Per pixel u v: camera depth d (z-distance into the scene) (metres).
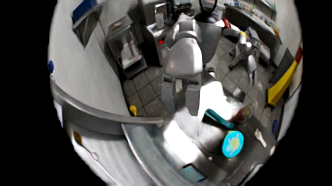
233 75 1.470
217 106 0.462
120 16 1.493
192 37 0.203
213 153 0.270
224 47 2.024
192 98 0.156
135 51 1.644
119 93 1.099
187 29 0.217
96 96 0.454
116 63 1.754
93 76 0.530
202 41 0.512
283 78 0.480
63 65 0.129
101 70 0.779
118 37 1.672
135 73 1.547
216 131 0.359
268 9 1.000
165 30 1.388
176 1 1.500
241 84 1.306
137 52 1.617
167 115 0.463
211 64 1.717
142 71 1.739
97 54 0.794
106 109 0.518
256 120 0.300
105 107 0.519
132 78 1.631
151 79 1.601
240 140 0.226
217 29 0.464
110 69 1.156
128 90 1.450
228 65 1.575
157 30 1.382
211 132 0.362
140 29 1.980
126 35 1.796
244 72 1.462
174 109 0.193
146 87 1.492
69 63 0.201
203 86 0.570
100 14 1.134
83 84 0.325
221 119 0.356
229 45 2.064
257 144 0.170
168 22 1.525
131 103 1.280
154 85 1.515
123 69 1.352
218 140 0.318
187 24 0.219
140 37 2.081
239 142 0.221
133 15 1.693
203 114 0.445
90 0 0.334
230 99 0.471
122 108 0.908
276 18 0.836
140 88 1.480
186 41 0.196
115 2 1.264
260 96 1.003
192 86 0.162
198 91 0.152
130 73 1.548
